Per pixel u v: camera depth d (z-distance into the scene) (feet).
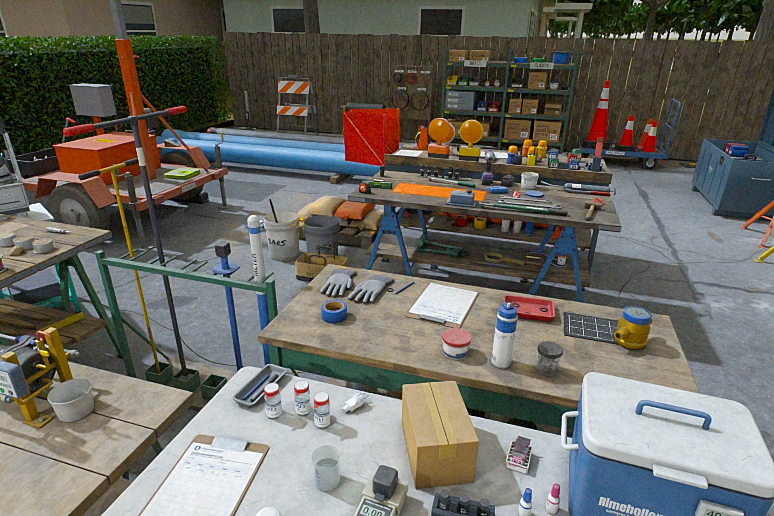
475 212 10.475
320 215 14.115
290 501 4.059
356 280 7.253
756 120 24.103
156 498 4.051
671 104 24.322
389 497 3.896
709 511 3.366
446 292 6.930
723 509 3.328
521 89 24.758
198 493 4.100
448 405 4.422
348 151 14.700
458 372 5.323
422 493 4.149
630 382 4.108
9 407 5.657
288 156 21.783
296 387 4.845
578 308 6.606
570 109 26.397
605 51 24.833
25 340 5.646
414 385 4.666
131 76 14.696
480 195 11.347
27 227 8.976
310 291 6.927
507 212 10.318
